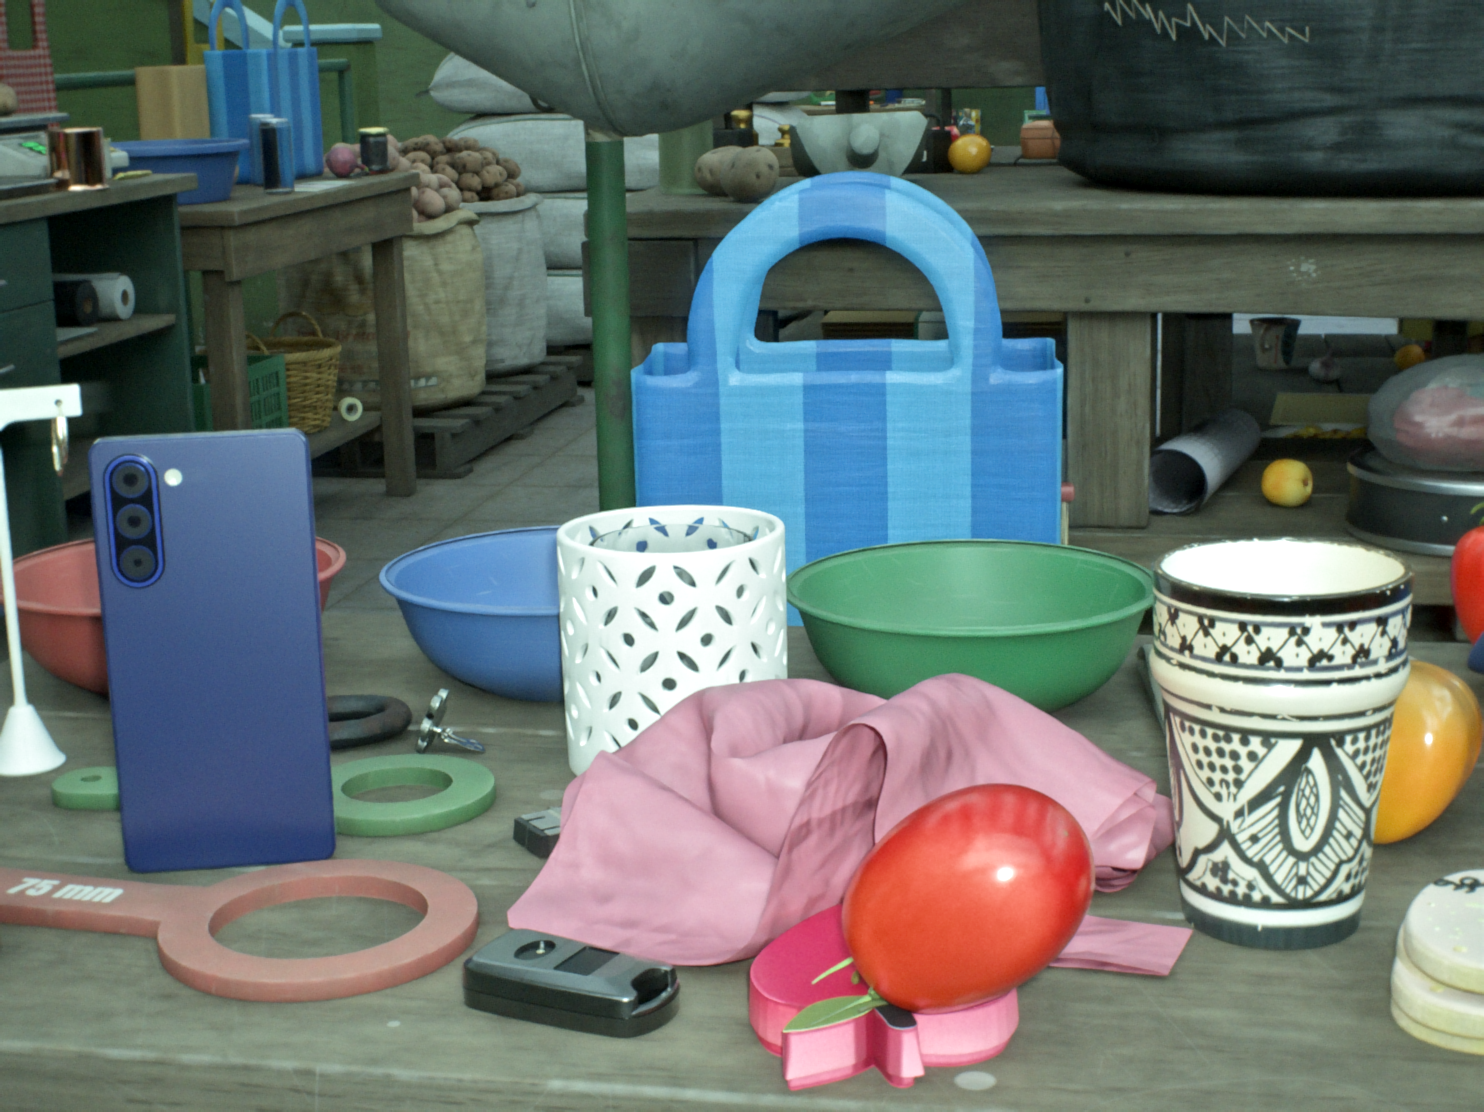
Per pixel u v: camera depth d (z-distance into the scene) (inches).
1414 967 26.91
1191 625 28.42
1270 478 91.43
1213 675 28.30
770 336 108.09
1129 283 85.71
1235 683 28.11
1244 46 83.10
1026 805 24.72
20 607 39.90
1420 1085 25.39
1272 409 146.78
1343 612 27.68
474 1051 26.89
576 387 268.95
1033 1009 27.64
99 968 29.56
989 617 42.50
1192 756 29.03
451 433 223.68
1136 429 87.82
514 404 244.36
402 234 210.72
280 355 194.83
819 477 63.73
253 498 31.87
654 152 269.38
